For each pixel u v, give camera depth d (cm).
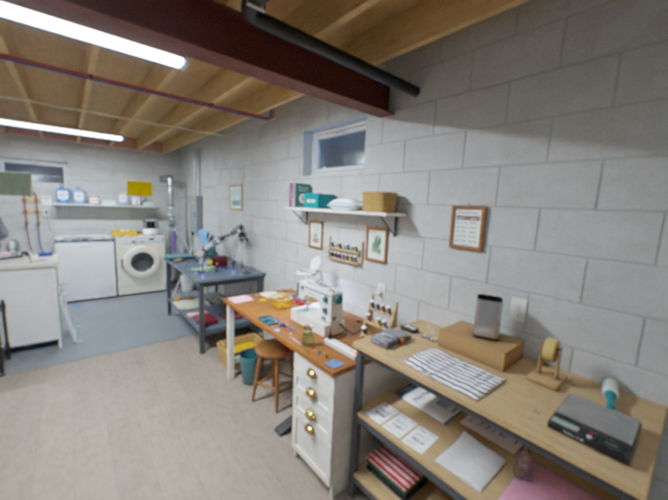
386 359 144.6
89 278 471.7
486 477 126.9
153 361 308.1
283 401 254.9
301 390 185.6
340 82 182.4
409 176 201.0
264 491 174.6
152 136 443.6
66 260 451.8
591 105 129.9
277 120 320.8
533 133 146.5
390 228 215.3
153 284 528.5
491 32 158.2
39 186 489.8
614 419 102.3
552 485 125.4
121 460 190.8
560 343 143.3
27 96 271.5
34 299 309.3
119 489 171.9
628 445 91.9
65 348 326.1
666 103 113.8
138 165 560.5
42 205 487.6
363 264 237.3
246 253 396.1
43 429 213.0
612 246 127.4
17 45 216.7
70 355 312.4
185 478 180.5
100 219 536.2
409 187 201.4
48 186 496.3
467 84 169.0
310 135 291.7
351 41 189.6
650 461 90.4
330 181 261.6
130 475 180.8
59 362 298.5
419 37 153.9
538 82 143.9
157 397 252.7
